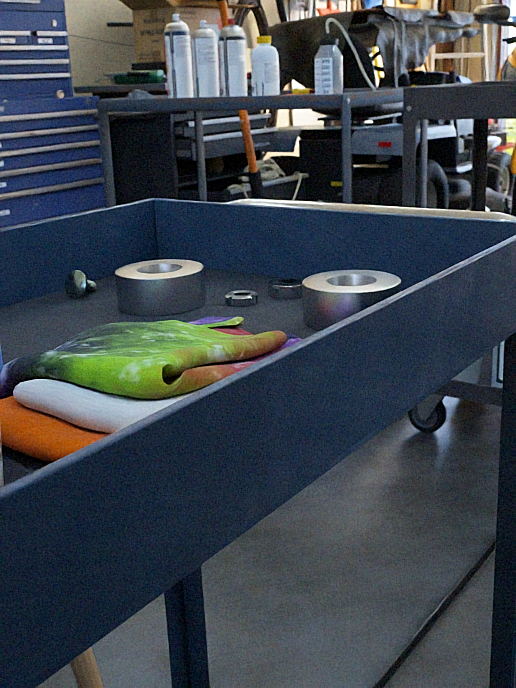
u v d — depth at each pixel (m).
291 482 0.391
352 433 0.434
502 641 0.769
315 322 0.620
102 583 0.296
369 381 0.441
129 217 0.837
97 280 0.803
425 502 1.860
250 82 4.060
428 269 0.708
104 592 0.298
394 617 1.476
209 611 1.514
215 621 1.486
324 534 1.749
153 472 0.310
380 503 1.864
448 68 7.642
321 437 0.408
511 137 10.565
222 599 1.547
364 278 0.648
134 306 0.677
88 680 1.219
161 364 0.424
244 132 3.451
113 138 3.926
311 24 4.208
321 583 1.583
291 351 0.377
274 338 0.532
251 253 0.808
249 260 0.811
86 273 0.801
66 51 3.689
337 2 5.970
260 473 0.369
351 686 1.316
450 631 1.434
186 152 3.743
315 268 0.771
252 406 0.357
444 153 4.603
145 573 0.315
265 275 0.794
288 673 1.350
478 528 1.747
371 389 0.445
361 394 0.436
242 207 0.800
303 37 4.246
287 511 1.847
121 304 0.688
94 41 4.426
